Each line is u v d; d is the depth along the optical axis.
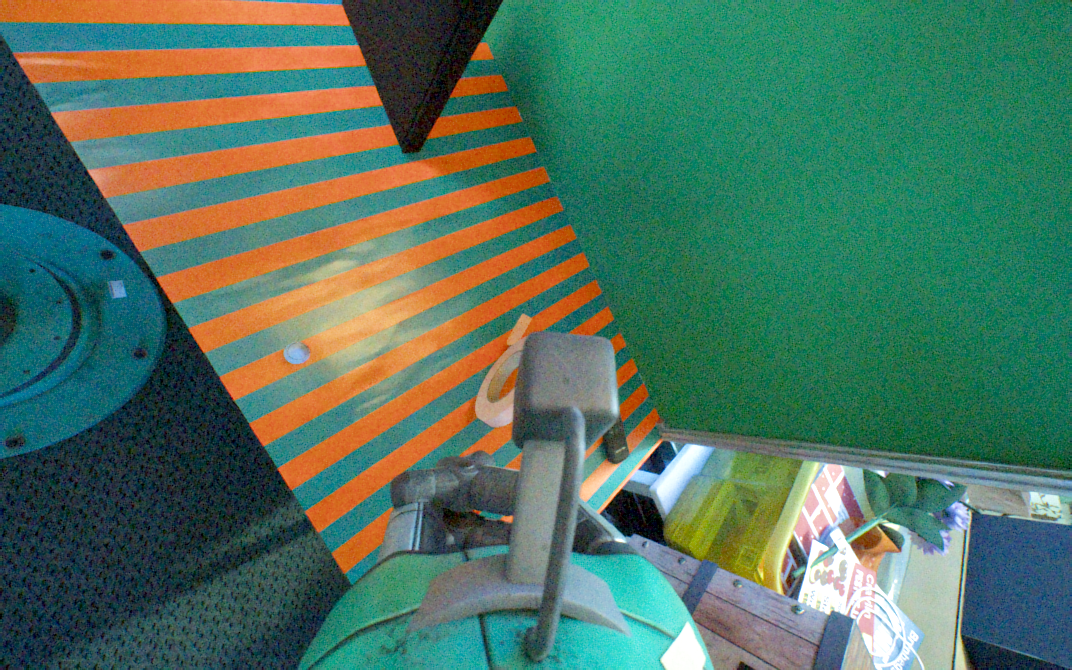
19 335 0.723
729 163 0.453
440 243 0.540
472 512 0.165
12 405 0.764
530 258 0.625
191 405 0.946
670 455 1.690
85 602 0.807
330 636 0.078
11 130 0.849
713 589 0.613
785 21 0.364
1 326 0.691
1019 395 0.361
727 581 0.614
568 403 0.064
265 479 1.006
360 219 0.483
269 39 0.456
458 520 0.157
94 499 0.836
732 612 0.568
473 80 0.615
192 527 0.915
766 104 0.402
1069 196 0.292
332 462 0.427
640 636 0.075
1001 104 0.296
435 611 0.071
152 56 0.392
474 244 0.570
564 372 0.067
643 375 0.723
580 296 0.675
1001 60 0.287
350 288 0.464
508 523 0.159
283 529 1.011
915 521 0.696
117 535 0.846
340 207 0.472
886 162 0.356
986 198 0.322
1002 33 0.282
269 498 1.004
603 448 0.652
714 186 0.477
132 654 0.833
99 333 0.845
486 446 0.533
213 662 0.901
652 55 0.462
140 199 0.370
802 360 0.494
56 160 0.880
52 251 0.825
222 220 0.404
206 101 0.412
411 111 0.468
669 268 0.578
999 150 0.306
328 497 0.420
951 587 1.071
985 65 0.293
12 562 0.763
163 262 0.373
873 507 0.737
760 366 0.540
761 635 0.524
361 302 0.469
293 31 0.472
